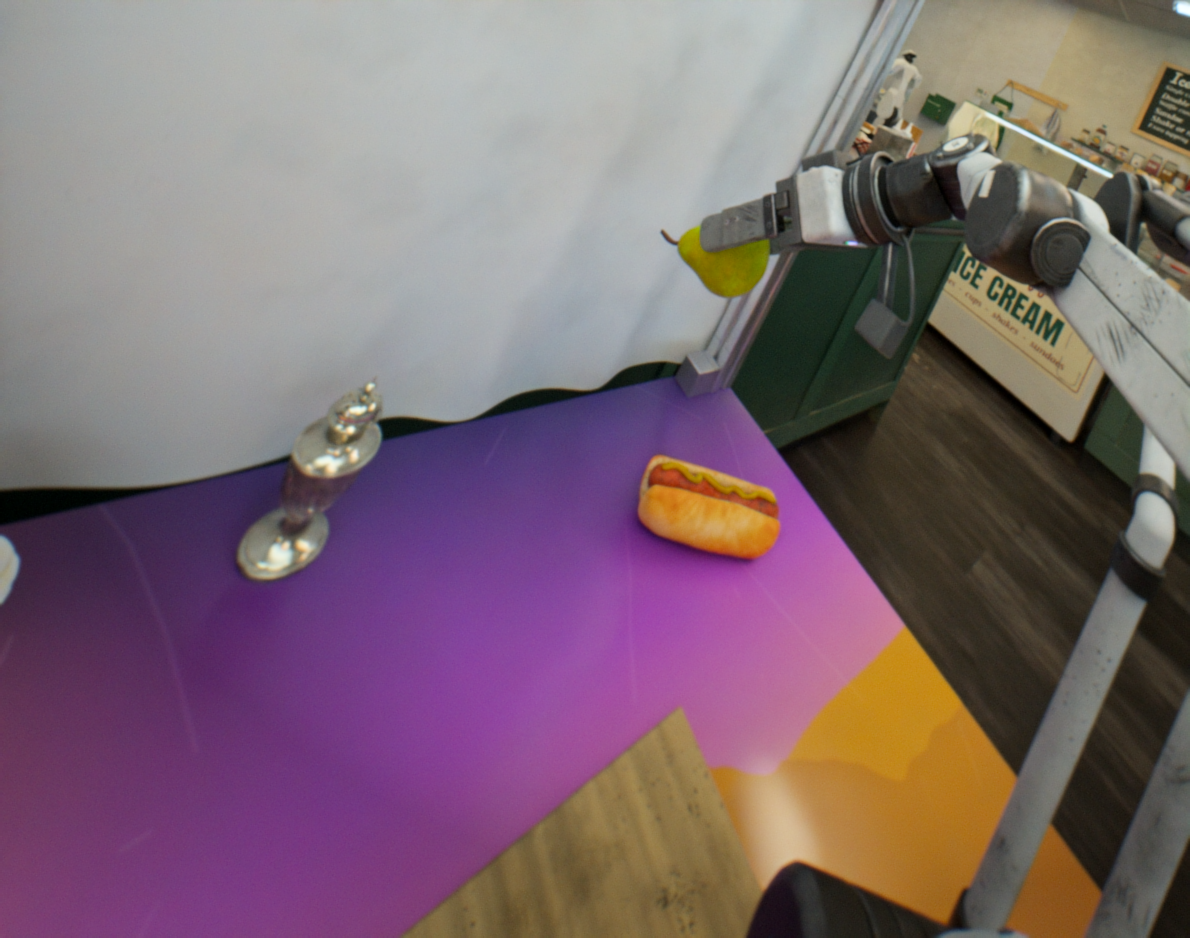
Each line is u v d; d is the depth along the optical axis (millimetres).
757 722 426
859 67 792
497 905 287
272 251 394
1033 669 1421
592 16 522
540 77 500
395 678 355
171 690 309
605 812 335
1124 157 4611
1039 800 276
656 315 722
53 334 344
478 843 311
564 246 563
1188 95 4623
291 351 418
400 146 429
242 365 400
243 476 415
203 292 379
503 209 523
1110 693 1466
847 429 1967
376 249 439
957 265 3099
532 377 605
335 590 380
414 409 518
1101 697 279
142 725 294
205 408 393
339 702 334
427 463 486
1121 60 5024
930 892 383
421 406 521
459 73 443
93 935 239
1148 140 4685
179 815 275
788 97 766
